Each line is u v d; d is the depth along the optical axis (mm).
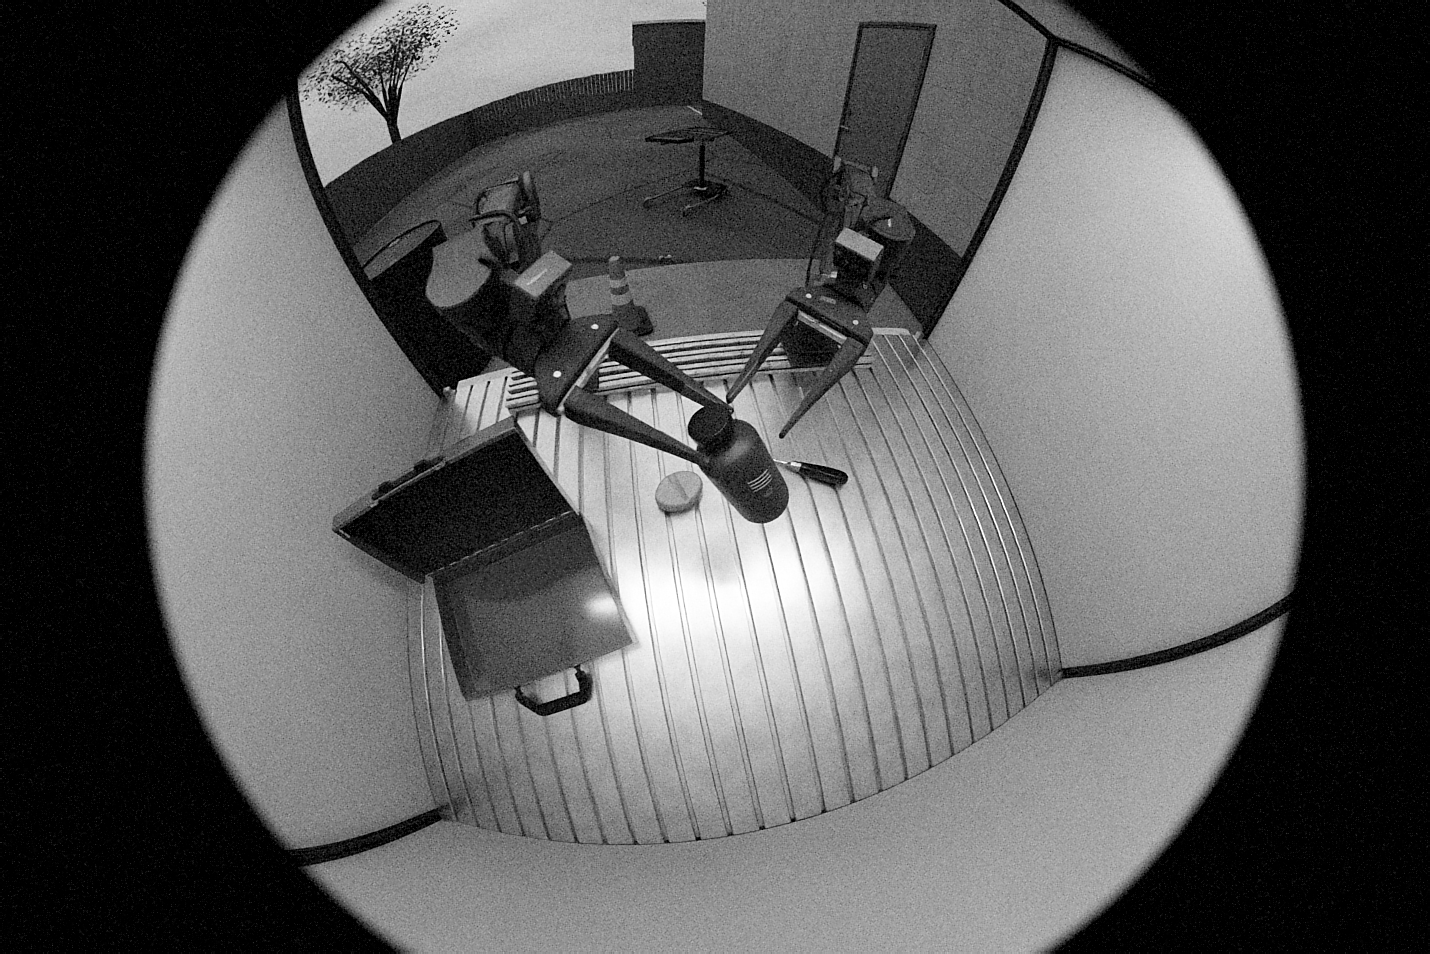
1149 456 302
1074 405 468
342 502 369
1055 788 177
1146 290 229
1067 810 124
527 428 693
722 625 542
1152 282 209
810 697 491
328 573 306
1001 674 497
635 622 536
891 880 174
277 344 197
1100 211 251
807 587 585
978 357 721
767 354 344
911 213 1813
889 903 135
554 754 425
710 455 305
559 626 520
